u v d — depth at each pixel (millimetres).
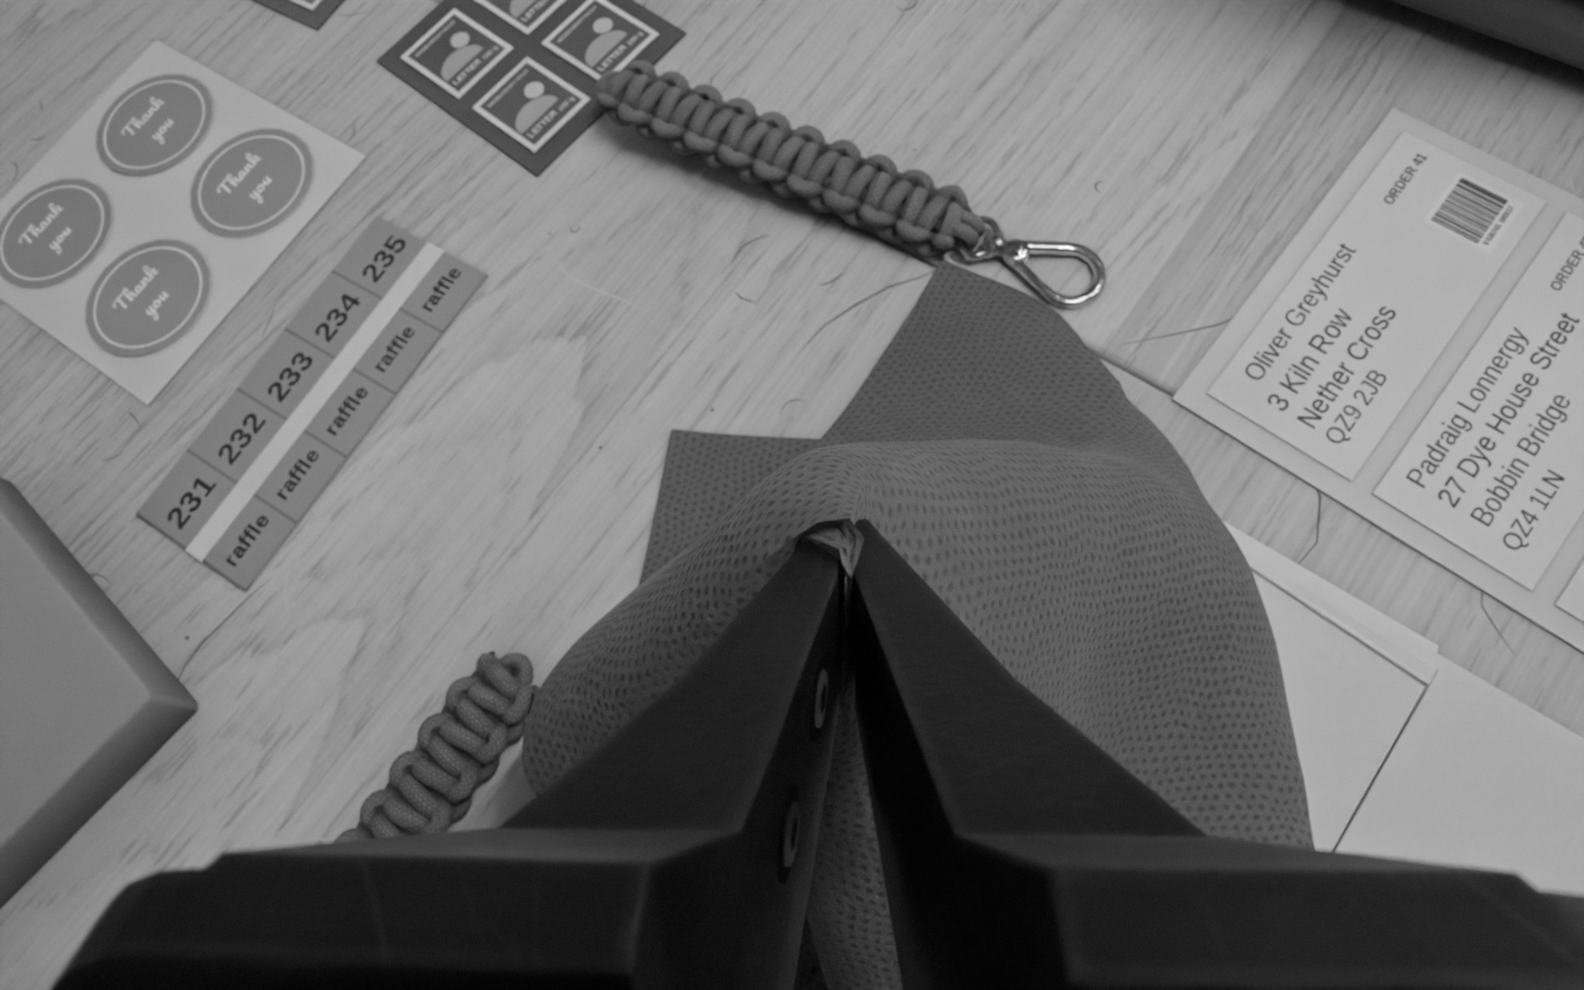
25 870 241
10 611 248
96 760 235
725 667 93
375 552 261
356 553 262
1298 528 235
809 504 119
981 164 277
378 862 52
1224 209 264
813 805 105
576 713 160
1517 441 234
